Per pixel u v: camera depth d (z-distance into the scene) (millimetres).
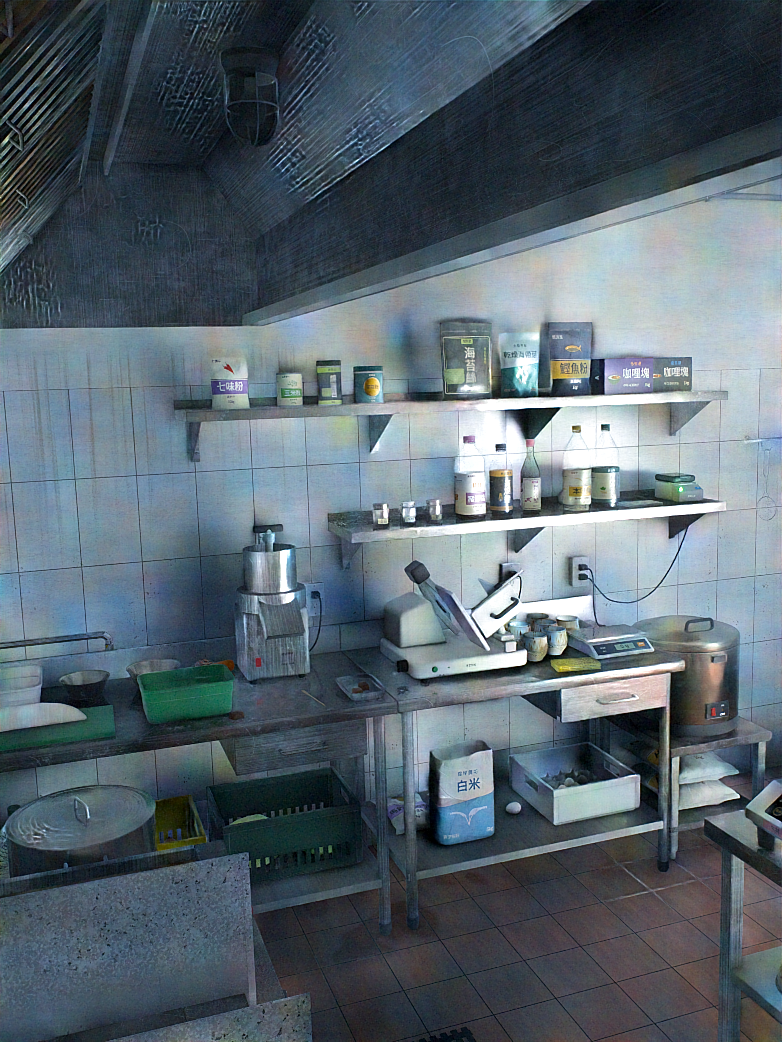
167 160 2548
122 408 3272
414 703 3060
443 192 1440
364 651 3610
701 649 3570
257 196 2407
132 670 3267
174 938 1528
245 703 3064
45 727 2856
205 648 3454
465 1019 2747
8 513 3192
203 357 3340
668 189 855
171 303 2635
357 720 3016
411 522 3396
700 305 3984
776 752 4417
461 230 1390
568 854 3671
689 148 898
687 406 3885
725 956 2197
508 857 3289
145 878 1499
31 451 3192
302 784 3478
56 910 1461
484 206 1313
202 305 2663
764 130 739
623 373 3650
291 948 3115
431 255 1377
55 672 3291
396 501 3644
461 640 3444
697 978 2901
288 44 1684
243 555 3241
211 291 2666
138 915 1504
